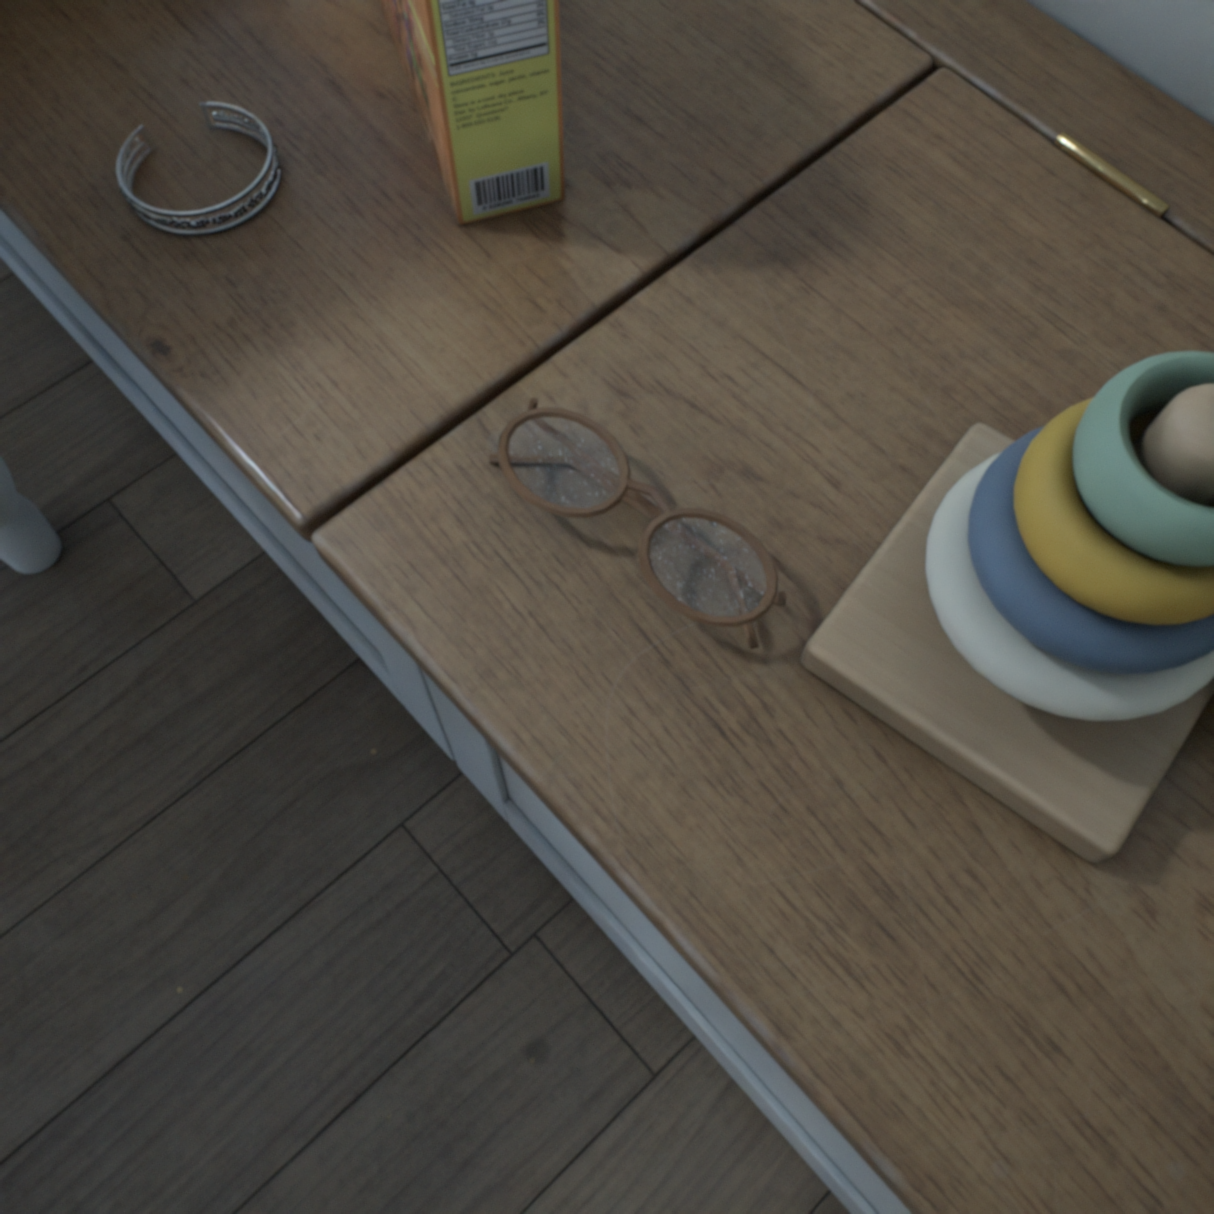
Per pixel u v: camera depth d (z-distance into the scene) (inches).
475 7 16.56
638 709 16.64
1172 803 16.19
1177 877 15.78
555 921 32.70
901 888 15.65
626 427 18.59
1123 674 14.12
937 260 20.05
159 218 19.66
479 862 33.35
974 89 21.71
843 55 22.01
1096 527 12.80
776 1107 26.31
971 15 22.47
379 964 32.17
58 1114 30.63
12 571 36.93
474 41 17.04
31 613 36.35
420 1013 31.67
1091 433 12.41
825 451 18.46
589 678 16.82
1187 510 11.80
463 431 18.52
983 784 15.94
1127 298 19.76
